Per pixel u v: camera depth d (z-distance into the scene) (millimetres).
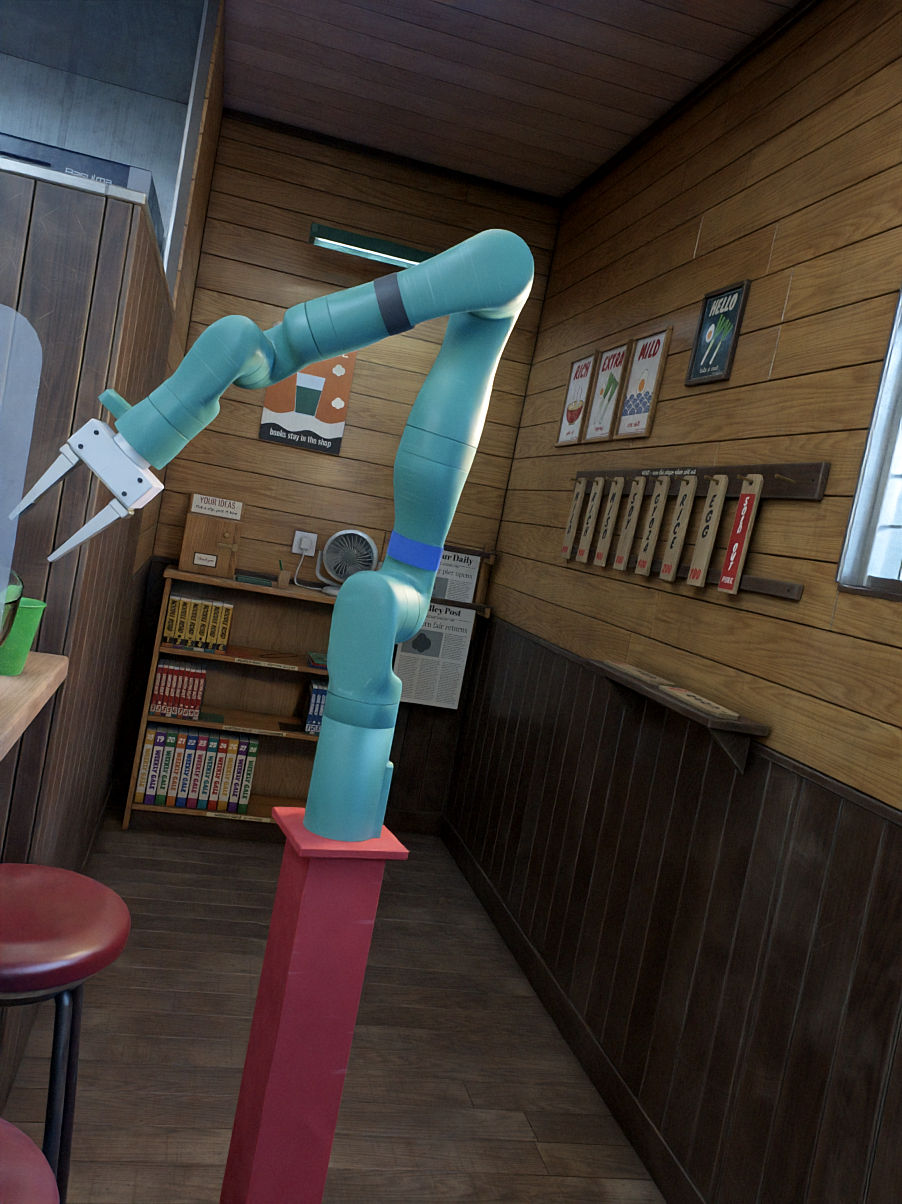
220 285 3421
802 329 1952
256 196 3412
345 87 3007
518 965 2821
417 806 3795
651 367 2603
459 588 3642
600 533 2684
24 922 1272
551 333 3510
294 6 2573
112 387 1548
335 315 1115
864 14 1937
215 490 3495
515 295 1090
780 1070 1655
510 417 3688
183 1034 2168
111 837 3213
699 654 2123
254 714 3561
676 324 2514
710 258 2395
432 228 3548
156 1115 1884
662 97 2695
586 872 2496
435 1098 2105
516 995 2641
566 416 3184
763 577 1935
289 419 3515
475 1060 2282
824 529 1773
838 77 1982
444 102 2982
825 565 1753
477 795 3454
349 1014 1200
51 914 1307
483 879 3232
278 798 3631
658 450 2489
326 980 1182
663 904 2106
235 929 2714
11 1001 1220
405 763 3760
